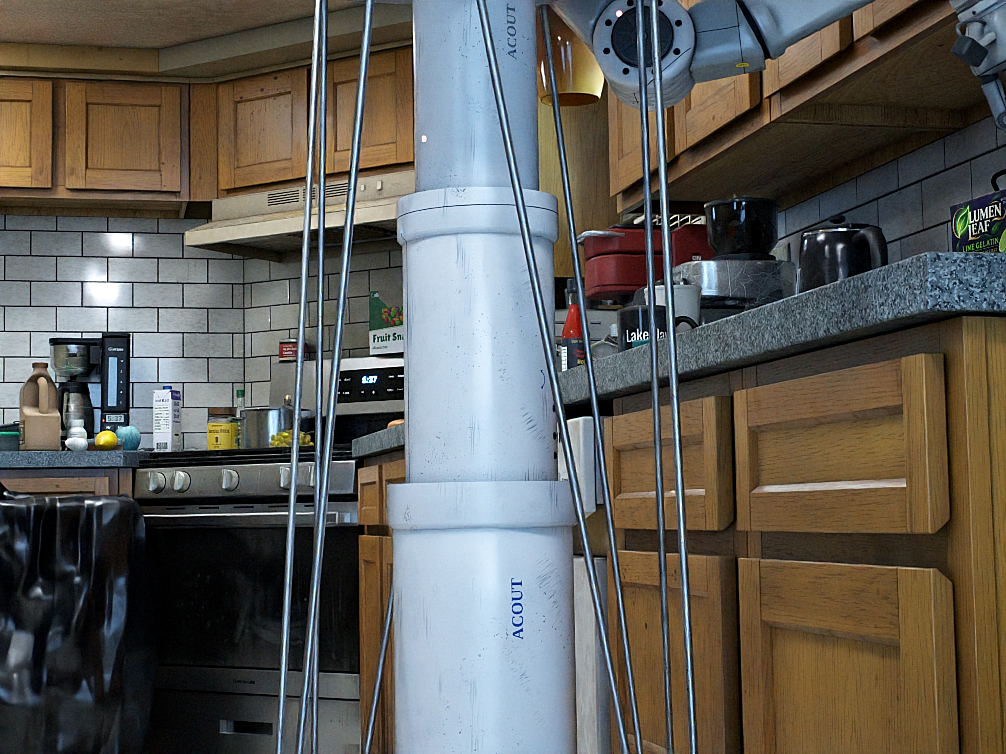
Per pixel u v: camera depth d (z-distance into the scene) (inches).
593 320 160.08
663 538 53.31
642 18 51.48
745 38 60.24
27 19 186.30
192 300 211.40
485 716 48.35
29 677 164.21
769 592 63.11
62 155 197.76
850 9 60.25
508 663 48.58
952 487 51.15
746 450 65.37
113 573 168.31
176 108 200.39
